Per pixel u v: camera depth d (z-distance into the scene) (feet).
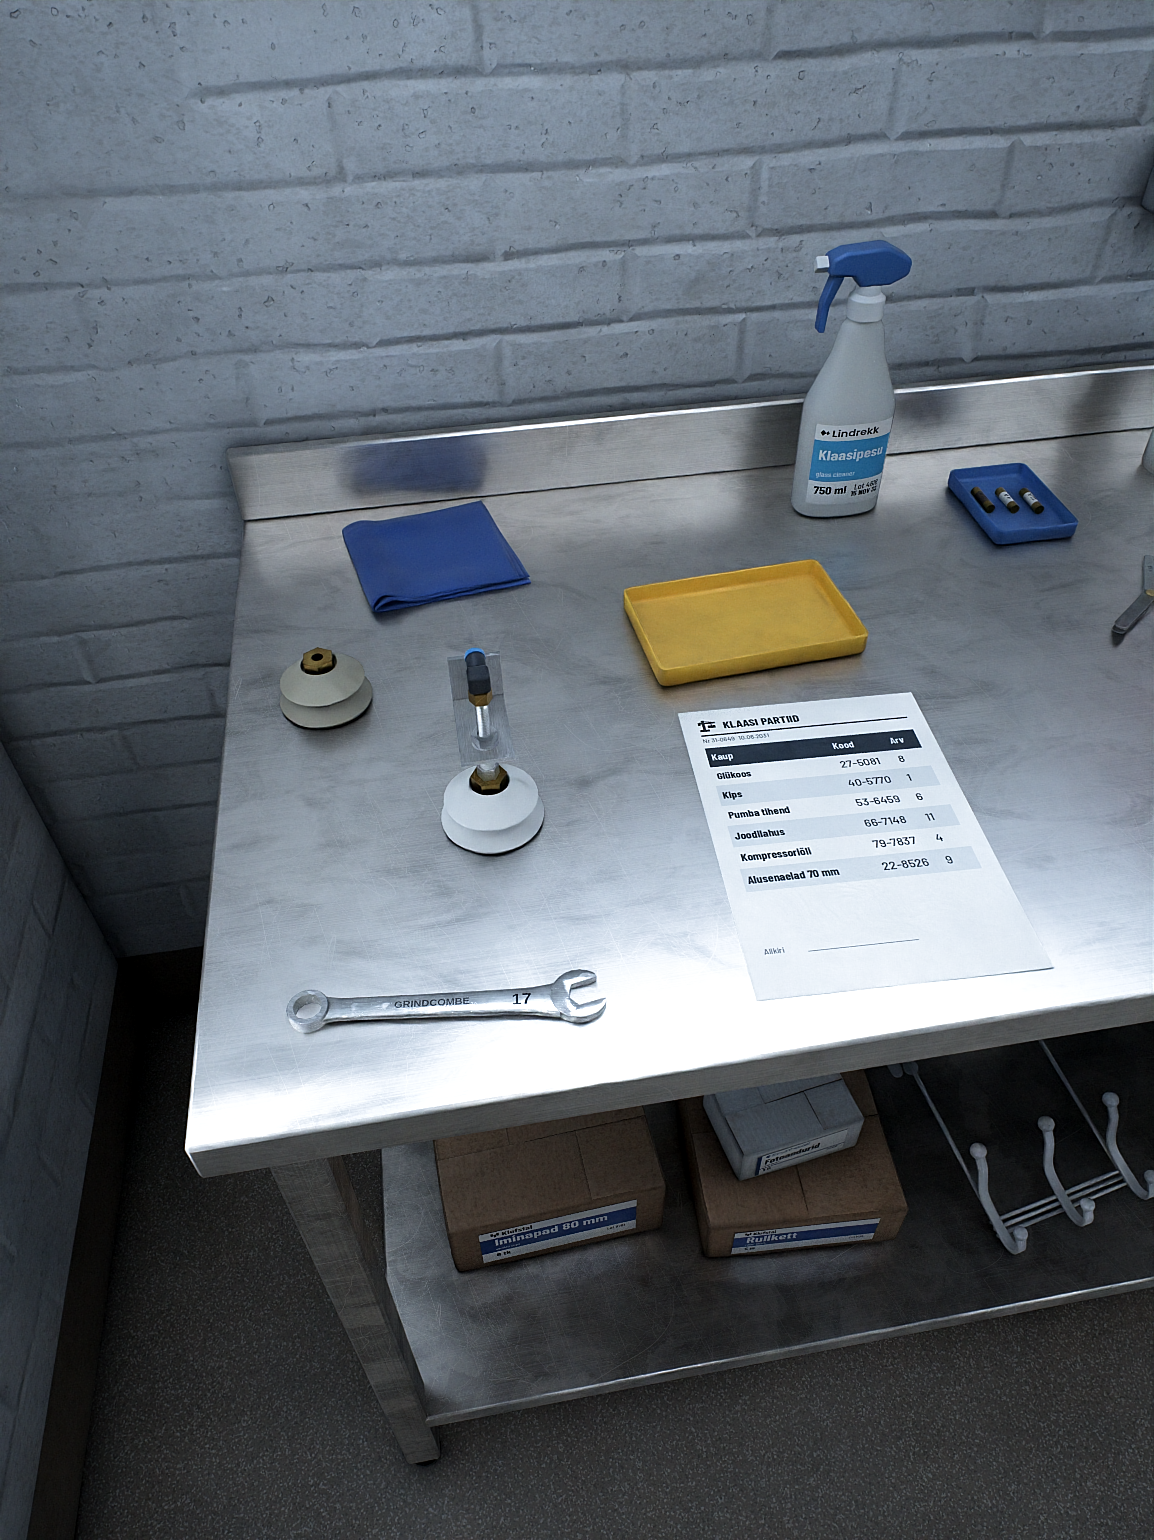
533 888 2.684
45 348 3.478
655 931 2.584
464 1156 4.258
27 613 4.121
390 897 2.671
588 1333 4.157
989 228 3.721
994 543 3.730
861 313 3.405
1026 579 3.576
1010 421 4.154
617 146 3.351
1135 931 2.559
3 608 4.090
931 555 3.685
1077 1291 4.234
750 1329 4.157
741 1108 4.248
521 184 3.380
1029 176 3.623
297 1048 2.376
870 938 2.556
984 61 3.359
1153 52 3.422
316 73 3.091
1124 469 4.066
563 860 2.747
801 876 2.694
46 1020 4.556
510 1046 2.370
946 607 3.475
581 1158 4.254
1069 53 3.384
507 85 3.190
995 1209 4.408
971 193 3.629
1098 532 3.767
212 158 3.193
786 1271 4.307
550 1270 4.326
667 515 3.894
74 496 3.834
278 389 3.694
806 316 3.828
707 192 3.488
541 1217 4.119
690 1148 4.433
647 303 3.702
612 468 4.008
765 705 3.151
